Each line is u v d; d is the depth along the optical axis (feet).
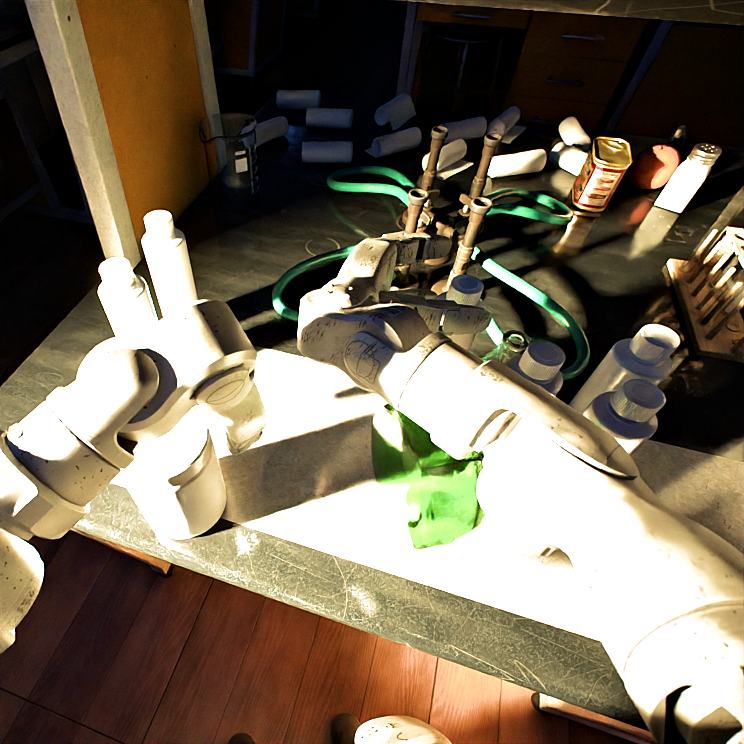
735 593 0.534
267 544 1.534
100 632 3.860
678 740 0.591
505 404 0.869
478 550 1.514
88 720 3.494
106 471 0.844
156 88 2.274
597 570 0.667
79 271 6.793
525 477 0.835
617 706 1.259
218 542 1.540
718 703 0.495
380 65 11.775
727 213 2.696
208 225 2.670
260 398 1.153
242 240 2.578
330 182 2.803
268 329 2.148
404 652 3.755
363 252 1.314
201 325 0.851
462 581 1.455
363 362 1.042
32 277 6.718
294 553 1.515
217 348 0.846
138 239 2.452
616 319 2.169
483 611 1.404
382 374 1.017
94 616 3.936
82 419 0.798
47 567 4.189
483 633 1.368
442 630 1.373
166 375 0.852
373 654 3.753
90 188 2.108
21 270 6.820
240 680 3.645
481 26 6.490
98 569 4.174
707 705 0.503
